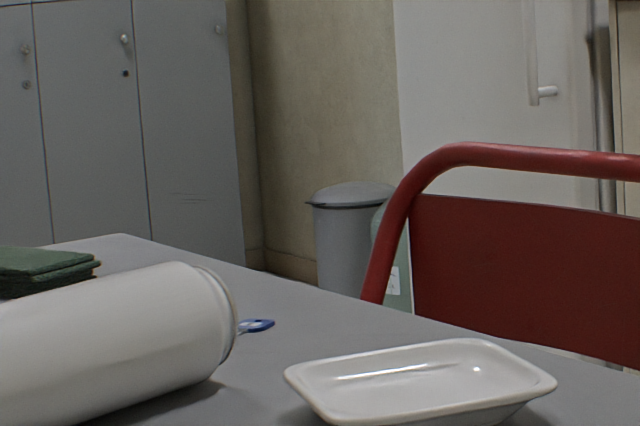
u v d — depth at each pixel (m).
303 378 0.686
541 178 2.540
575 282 1.175
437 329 0.837
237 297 0.952
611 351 1.152
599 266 1.148
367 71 4.115
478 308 1.264
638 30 2.348
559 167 1.152
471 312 1.270
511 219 1.218
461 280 1.272
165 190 4.075
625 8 2.364
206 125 4.131
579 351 1.186
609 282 1.141
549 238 1.191
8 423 0.622
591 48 2.468
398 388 0.689
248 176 4.738
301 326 0.862
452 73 2.703
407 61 2.818
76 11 3.837
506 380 0.682
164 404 0.712
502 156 1.202
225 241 4.216
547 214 1.188
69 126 3.868
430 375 0.708
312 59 4.355
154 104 4.020
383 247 1.292
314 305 0.916
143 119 4.005
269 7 4.523
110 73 3.924
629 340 1.131
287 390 0.727
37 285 0.982
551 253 1.192
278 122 4.591
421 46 2.771
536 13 2.476
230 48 4.636
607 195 2.515
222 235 4.208
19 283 0.983
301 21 4.374
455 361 0.720
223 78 4.146
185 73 4.068
